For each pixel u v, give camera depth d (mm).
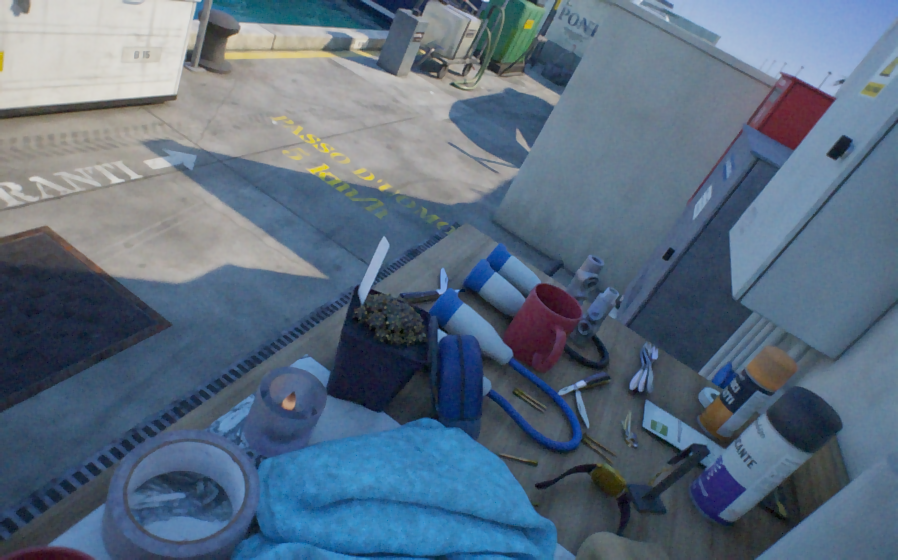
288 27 4372
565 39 8888
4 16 1974
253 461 534
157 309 1775
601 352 959
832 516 555
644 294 1788
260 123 3124
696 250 1632
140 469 456
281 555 446
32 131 2218
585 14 8668
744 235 1310
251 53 3931
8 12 1977
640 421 856
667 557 641
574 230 3212
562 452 728
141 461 449
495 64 6921
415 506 527
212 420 552
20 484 1228
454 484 543
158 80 2693
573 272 3289
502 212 3352
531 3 6877
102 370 1526
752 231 1266
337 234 2559
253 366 1755
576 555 598
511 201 3310
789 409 673
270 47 4125
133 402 1492
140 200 2163
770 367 837
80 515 439
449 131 4409
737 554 715
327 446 547
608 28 2834
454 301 805
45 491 1235
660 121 2867
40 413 1367
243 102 3247
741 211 1555
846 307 1019
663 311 1723
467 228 1133
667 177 2933
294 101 3576
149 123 2633
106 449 1362
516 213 3319
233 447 492
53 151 2175
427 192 3332
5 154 2046
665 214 2991
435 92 5126
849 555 540
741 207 1552
